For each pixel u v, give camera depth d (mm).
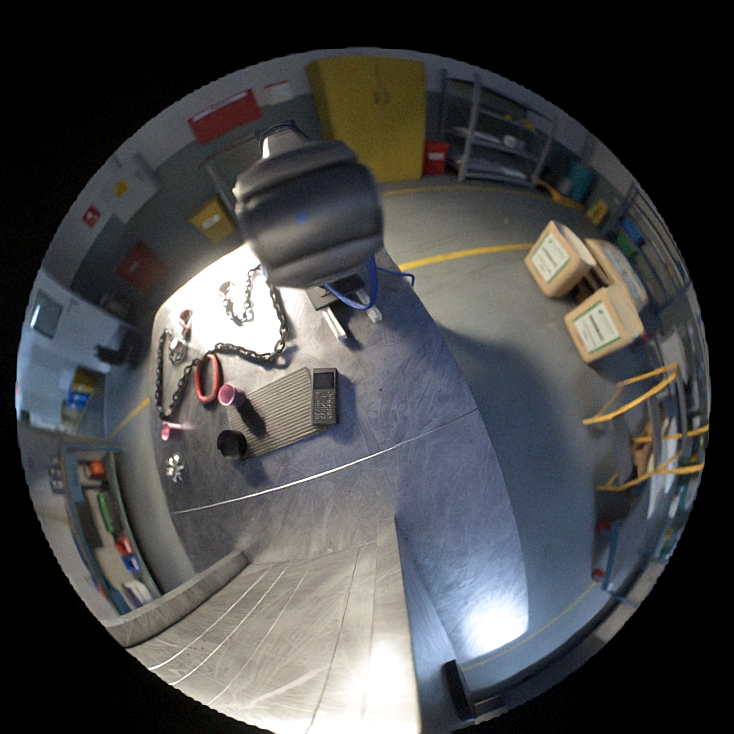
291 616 165
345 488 375
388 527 314
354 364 420
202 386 450
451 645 245
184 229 1274
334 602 189
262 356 429
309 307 458
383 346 422
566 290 937
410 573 222
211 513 384
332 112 570
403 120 710
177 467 411
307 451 395
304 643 113
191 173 737
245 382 437
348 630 131
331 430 399
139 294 1532
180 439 429
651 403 389
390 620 109
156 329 529
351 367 420
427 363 407
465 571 313
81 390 1224
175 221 1113
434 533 341
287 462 394
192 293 533
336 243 107
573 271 730
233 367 449
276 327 457
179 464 416
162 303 1424
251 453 400
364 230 101
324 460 389
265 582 263
